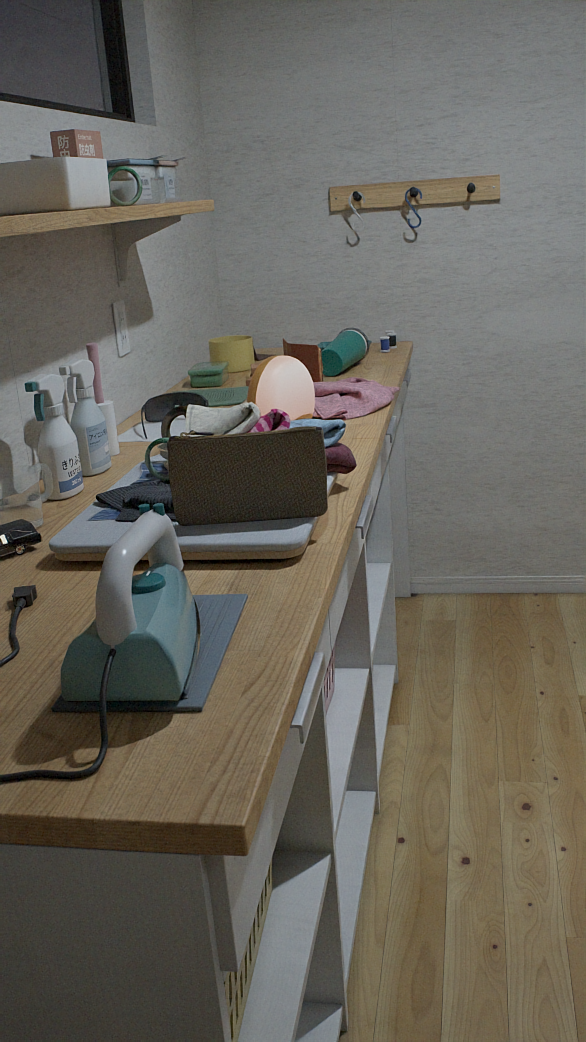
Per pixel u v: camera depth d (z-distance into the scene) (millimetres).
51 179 1473
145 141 2362
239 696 938
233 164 2910
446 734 2415
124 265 2164
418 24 2699
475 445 3069
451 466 3105
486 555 3183
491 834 2030
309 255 2962
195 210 2036
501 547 3166
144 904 785
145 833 761
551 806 2104
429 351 2997
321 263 2964
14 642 1081
